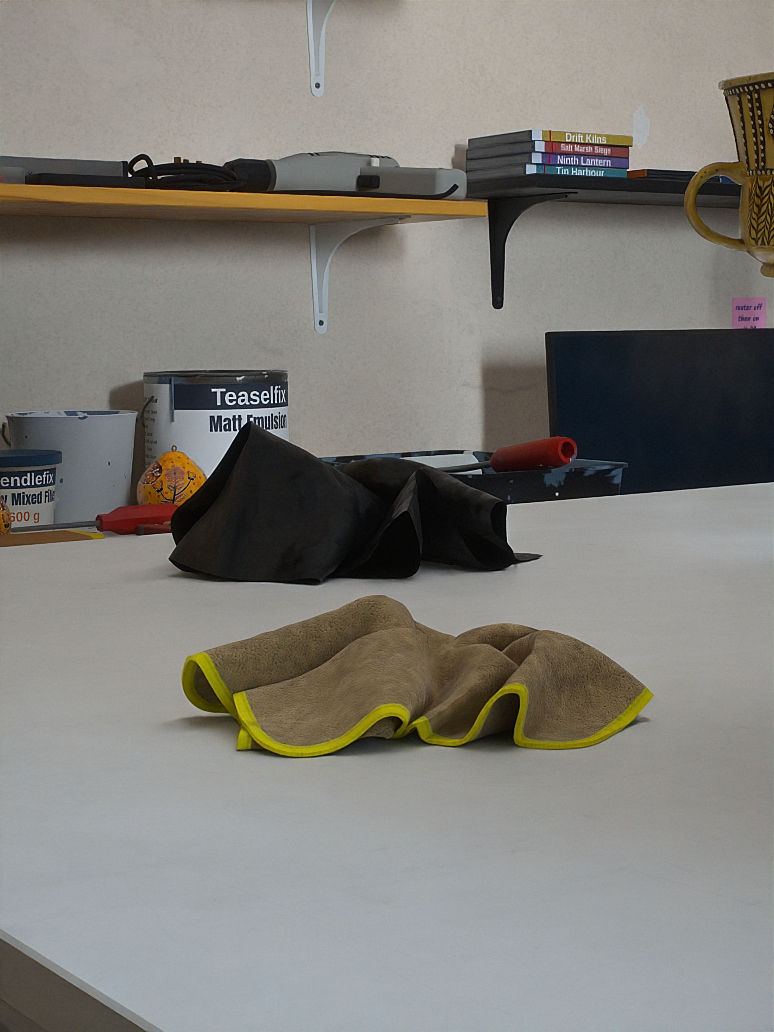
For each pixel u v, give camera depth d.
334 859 0.589
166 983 0.480
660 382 2.479
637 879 0.564
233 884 0.564
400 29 2.424
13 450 1.964
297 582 1.224
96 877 0.573
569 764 0.712
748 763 0.710
